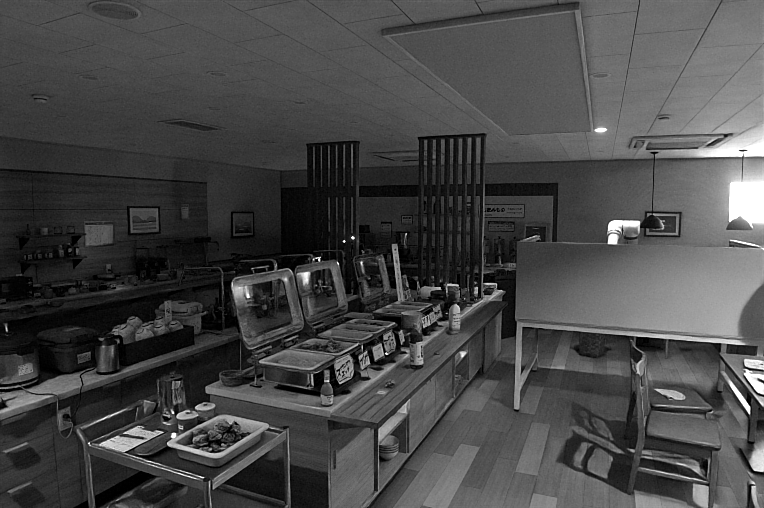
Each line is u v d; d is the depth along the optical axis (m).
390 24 2.189
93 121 4.469
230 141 5.878
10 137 5.309
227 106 3.910
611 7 1.958
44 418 2.601
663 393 3.651
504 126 4.671
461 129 5.011
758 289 3.651
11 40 2.292
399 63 2.778
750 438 3.750
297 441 2.458
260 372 2.909
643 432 3.044
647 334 4.007
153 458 1.866
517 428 4.136
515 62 2.656
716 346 6.539
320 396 2.540
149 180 7.120
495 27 2.148
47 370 3.033
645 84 3.139
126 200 6.777
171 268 7.563
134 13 2.013
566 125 4.570
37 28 2.152
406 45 2.400
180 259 7.723
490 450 3.750
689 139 5.179
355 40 2.400
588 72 2.901
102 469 2.933
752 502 1.648
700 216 7.215
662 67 2.756
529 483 3.275
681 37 2.267
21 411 2.463
